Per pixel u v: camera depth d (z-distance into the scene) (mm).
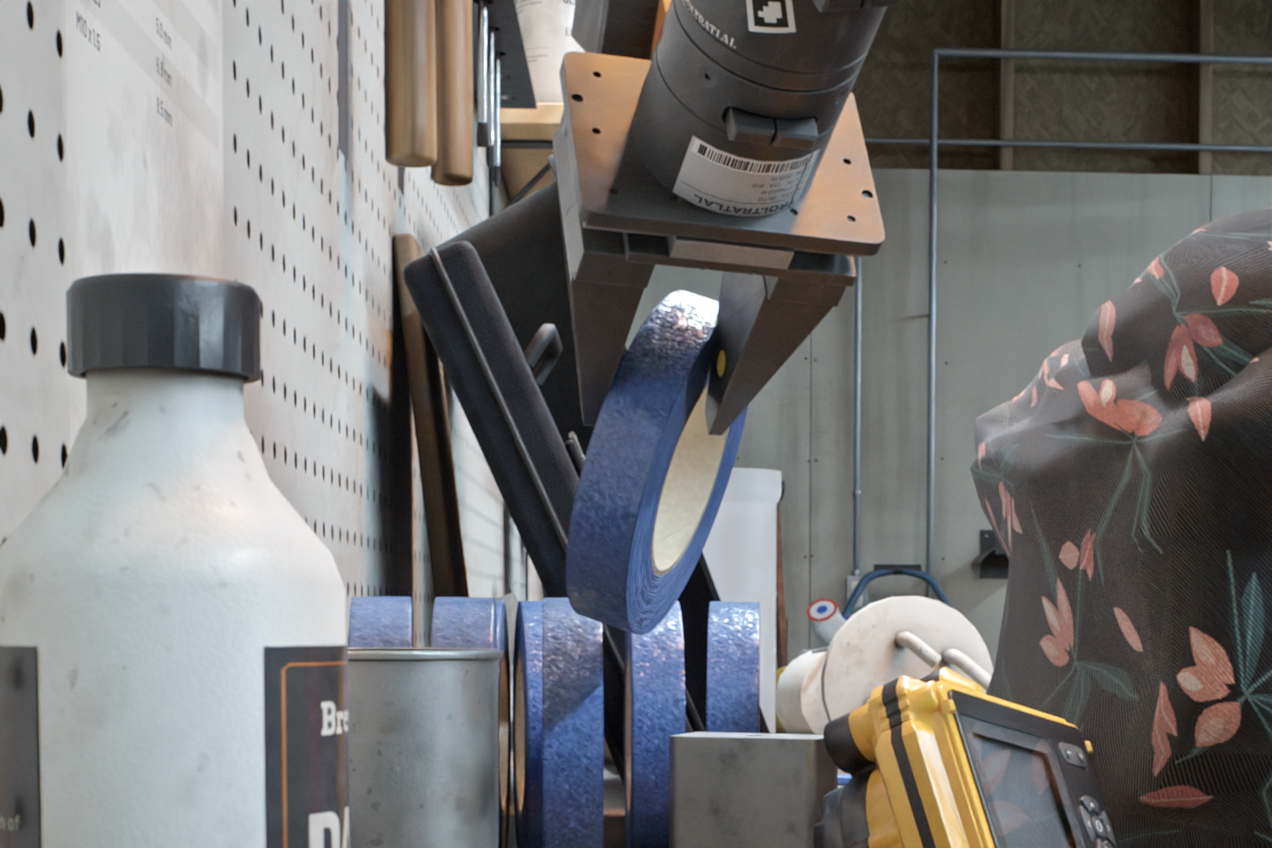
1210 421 755
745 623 1021
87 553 353
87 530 356
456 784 660
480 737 669
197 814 357
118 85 581
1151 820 800
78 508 360
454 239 1350
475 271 1097
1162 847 800
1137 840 814
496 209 2043
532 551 1110
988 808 671
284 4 850
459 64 1235
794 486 6552
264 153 808
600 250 694
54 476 524
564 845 867
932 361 6486
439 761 656
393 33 1013
